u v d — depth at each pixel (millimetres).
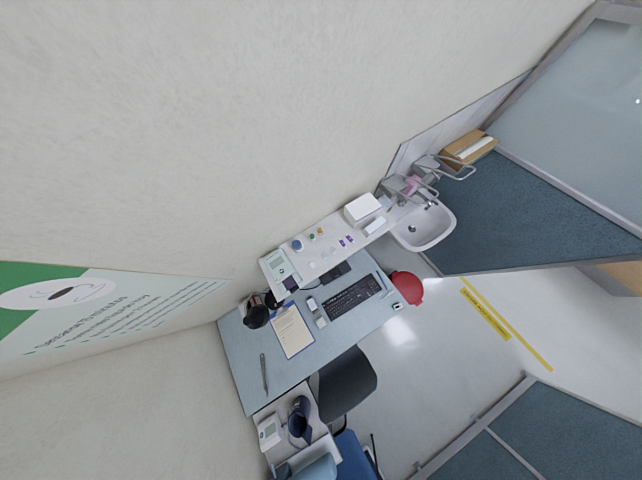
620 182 498
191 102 159
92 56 110
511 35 334
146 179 192
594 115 478
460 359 1355
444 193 1086
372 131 353
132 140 157
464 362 1343
